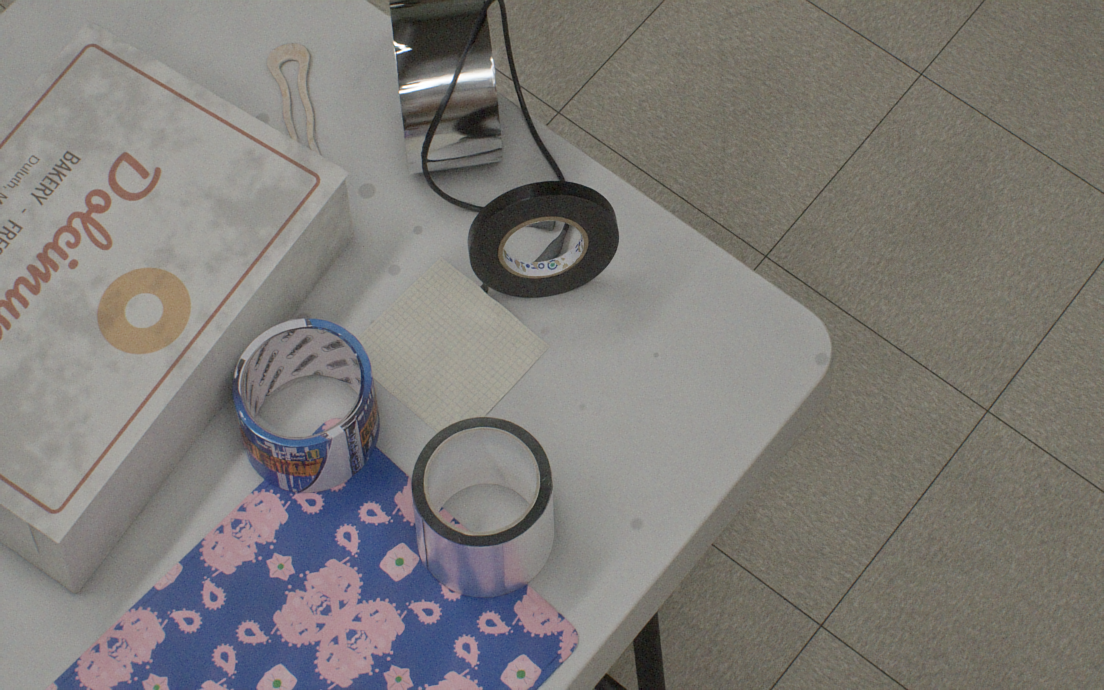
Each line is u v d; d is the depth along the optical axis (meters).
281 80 2.262
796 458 2.930
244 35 2.295
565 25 3.264
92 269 2.074
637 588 2.000
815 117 3.181
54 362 2.028
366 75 2.268
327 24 2.300
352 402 2.094
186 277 2.068
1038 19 3.255
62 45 2.295
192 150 2.134
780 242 3.085
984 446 2.932
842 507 2.895
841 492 2.905
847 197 3.117
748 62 3.227
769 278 3.058
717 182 3.132
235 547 2.024
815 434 2.946
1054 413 2.953
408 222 2.185
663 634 2.818
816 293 3.046
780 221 3.101
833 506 2.896
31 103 2.164
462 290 2.145
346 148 2.227
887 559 2.860
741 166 3.144
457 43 2.122
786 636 2.813
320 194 2.108
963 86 3.201
